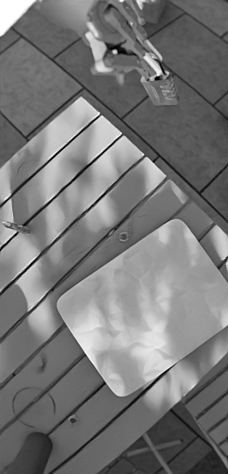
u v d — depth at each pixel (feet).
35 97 4.557
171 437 3.906
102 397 1.764
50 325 1.820
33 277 1.857
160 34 4.722
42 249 1.880
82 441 1.726
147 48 0.897
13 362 1.789
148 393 1.767
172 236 1.774
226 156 4.429
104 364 1.680
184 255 1.759
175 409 3.966
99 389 1.777
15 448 1.715
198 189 4.365
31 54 4.670
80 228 1.896
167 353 1.687
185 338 1.698
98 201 1.979
